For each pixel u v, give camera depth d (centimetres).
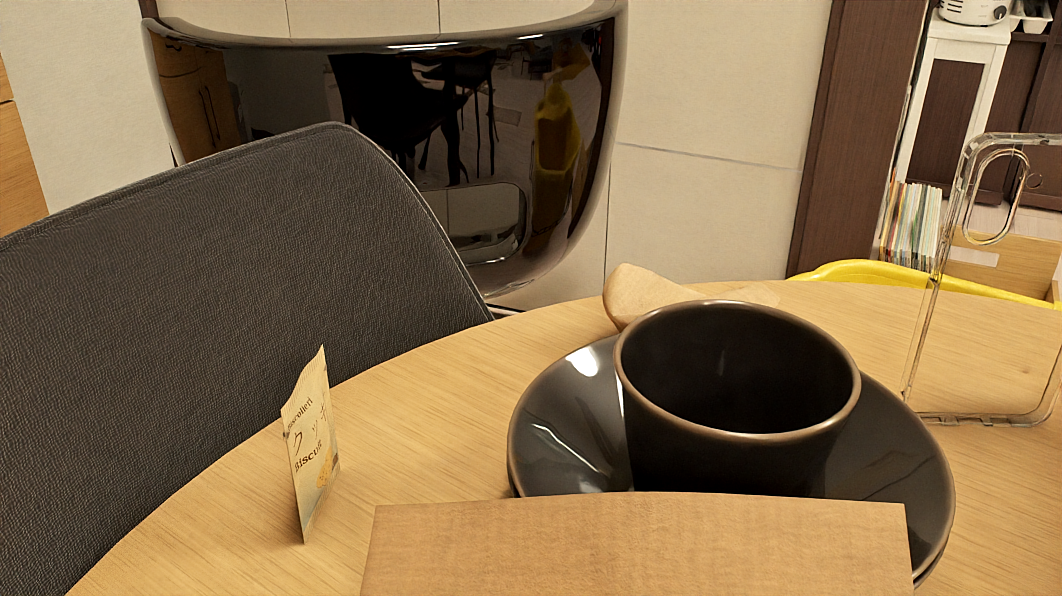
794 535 31.3
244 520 42.6
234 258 47.1
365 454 46.8
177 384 45.8
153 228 43.2
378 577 35.8
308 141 49.3
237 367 48.8
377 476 45.3
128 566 40.2
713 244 164.5
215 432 48.5
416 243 55.4
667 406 41.8
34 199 136.7
